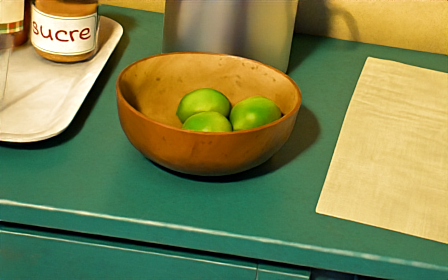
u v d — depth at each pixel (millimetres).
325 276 867
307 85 1103
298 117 1029
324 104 1065
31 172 872
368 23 1233
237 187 891
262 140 870
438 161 979
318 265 828
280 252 826
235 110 925
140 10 1241
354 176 932
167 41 1080
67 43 1051
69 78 1040
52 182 862
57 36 1047
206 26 1035
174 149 850
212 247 830
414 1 1218
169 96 983
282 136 895
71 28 1045
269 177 913
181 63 984
